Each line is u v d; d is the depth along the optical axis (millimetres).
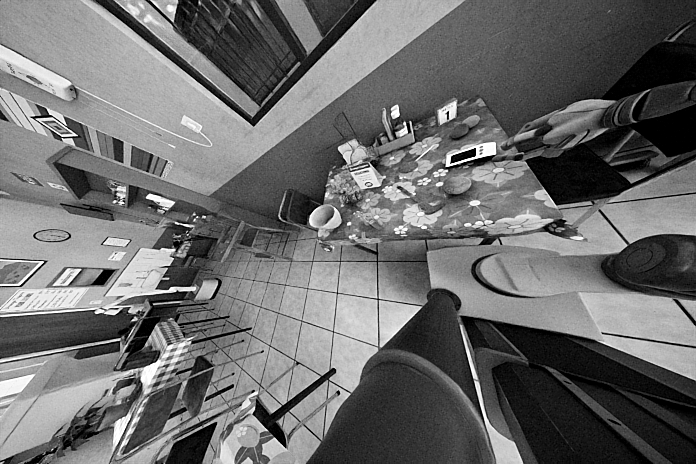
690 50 326
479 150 489
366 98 720
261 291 2059
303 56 624
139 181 1408
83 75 701
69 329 2586
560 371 181
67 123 954
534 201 384
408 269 1141
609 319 626
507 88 651
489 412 193
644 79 386
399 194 625
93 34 571
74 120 930
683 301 562
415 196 576
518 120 774
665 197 675
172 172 1402
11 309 2238
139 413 1104
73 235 2723
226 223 1731
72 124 959
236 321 2082
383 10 480
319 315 1397
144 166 1335
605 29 489
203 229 2152
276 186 1524
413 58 580
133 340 1894
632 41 509
